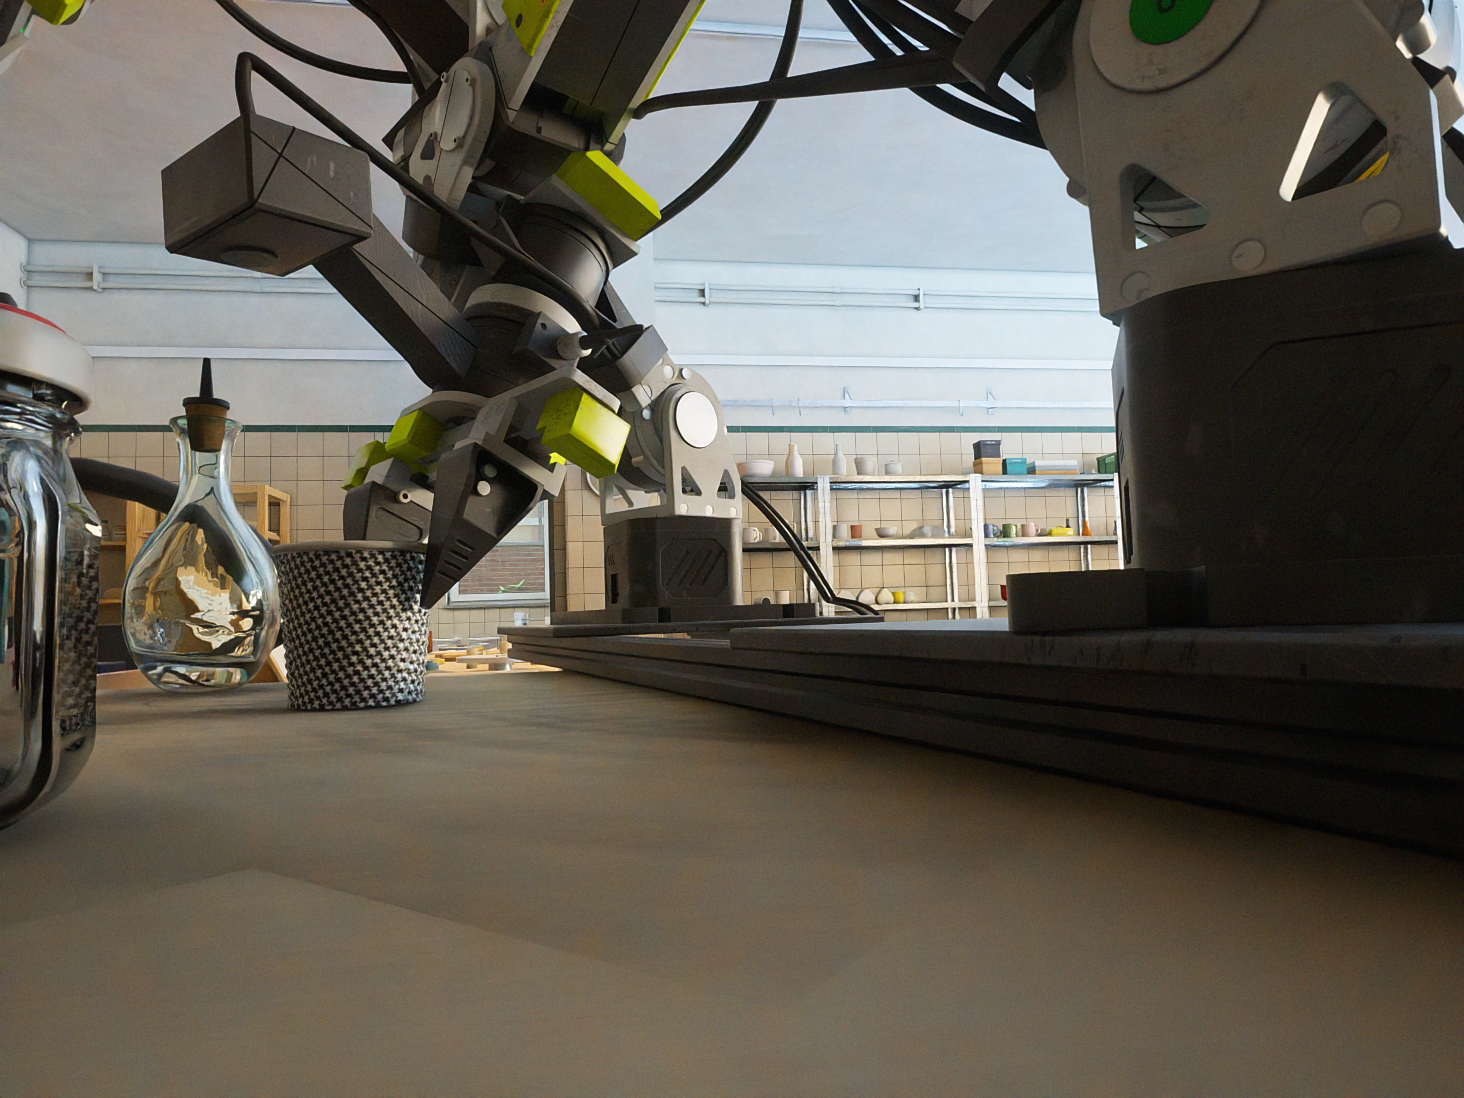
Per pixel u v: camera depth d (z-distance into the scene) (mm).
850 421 6270
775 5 3601
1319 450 172
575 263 430
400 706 344
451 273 457
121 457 5513
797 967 80
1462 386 165
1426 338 168
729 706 305
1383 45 167
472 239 431
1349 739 118
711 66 3988
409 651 350
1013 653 148
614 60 417
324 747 234
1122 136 201
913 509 6294
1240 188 184
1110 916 90
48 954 89
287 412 5685
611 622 535
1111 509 6533
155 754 229
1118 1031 66
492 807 152
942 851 116
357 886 109
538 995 76
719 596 593
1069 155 222
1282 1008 69
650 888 104
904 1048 65
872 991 74
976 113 291
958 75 230
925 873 107
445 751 220
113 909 103
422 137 455
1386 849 111
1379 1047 63
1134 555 204
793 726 246
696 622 519
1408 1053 62
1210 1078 59
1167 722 144
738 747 211
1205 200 189
